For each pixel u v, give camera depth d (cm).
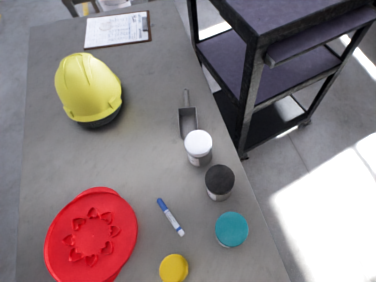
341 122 180.4
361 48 217.2
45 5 256.8
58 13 249.8
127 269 59.4
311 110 150.2
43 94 86.3
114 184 69.8
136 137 77.2
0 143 177.3
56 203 67.5
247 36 73.9
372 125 178.7
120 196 67.9
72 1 134.8
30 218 65.7
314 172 162.1
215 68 117.0
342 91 194.3
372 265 135.3
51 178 71.1
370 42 220.7
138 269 59.3
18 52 223.1
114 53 95.7
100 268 59.3
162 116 80.9
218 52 122.1
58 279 57.9
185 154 74.0
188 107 76.8
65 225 64.4
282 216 148.8
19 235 63.6
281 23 72.7
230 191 62.2
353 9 89.4
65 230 63.8
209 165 72.1
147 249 61.4
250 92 91.8
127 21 104.2
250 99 96.4
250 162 166.4
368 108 186.0
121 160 73.4
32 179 71.0
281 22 72.9
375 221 146.4
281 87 110.6
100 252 60.5
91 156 74.3
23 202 67.8
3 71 211.9
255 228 63.4
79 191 69.0
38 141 77.1
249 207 66.0
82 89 68.6
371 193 154.6
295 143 172.7
